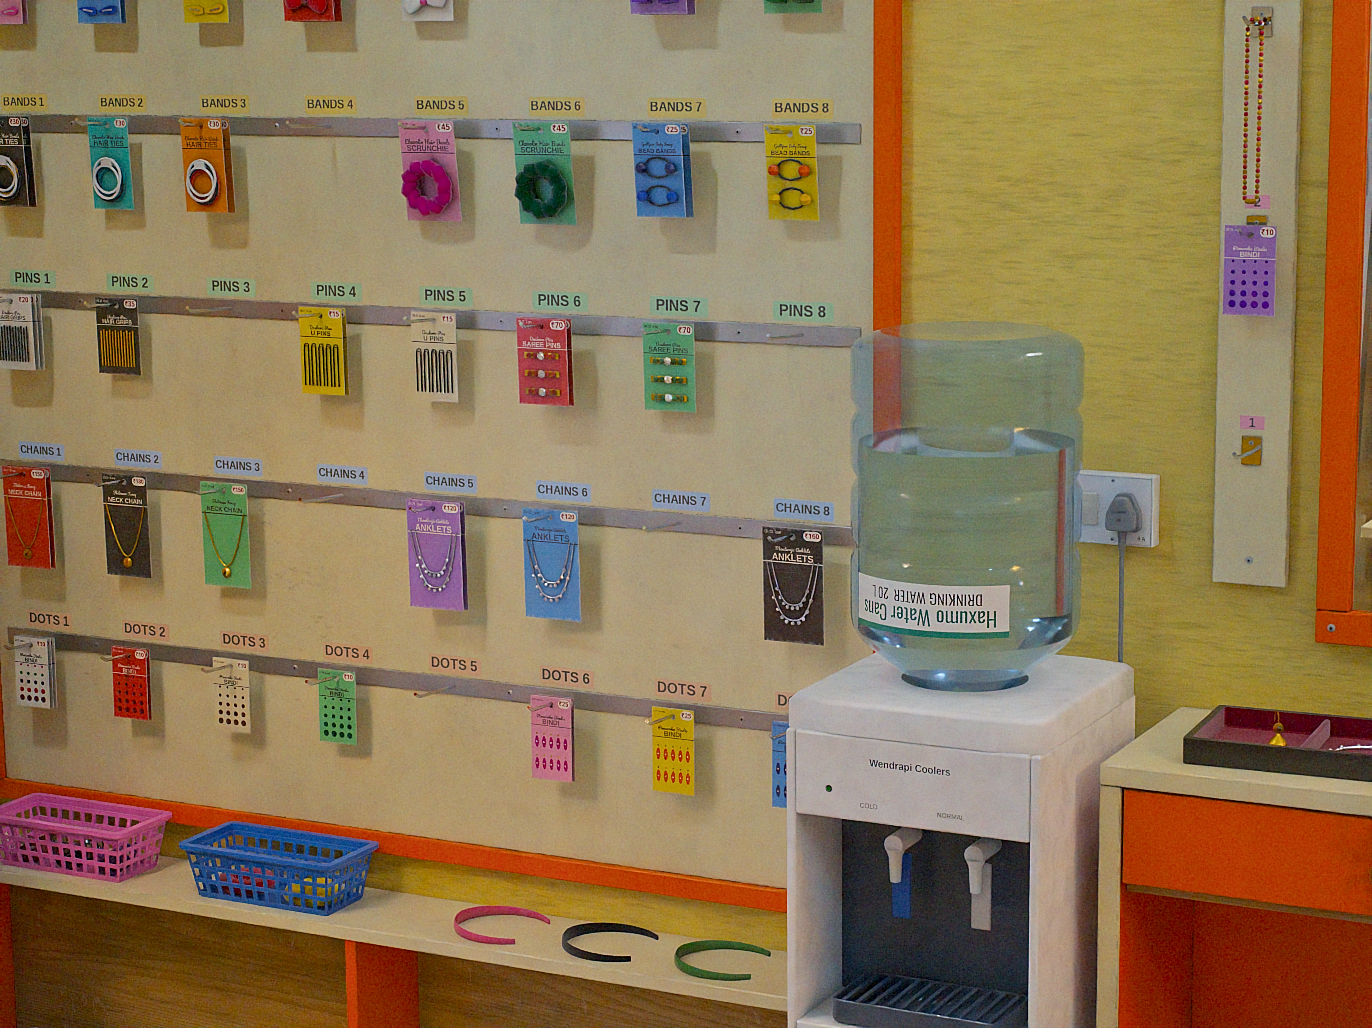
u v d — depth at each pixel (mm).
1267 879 3197
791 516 3711
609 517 3832
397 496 3981
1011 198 3521
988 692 3306
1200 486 3470
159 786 4260
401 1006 4075
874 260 3590
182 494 4155
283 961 4217
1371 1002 3461
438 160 3829
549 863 3955
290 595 4096
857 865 3447
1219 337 3414
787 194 3608
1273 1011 3520
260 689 4147
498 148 3823
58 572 4283
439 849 4035
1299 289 3376
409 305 3926
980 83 3516
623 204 3751
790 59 3610
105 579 4245
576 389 3827
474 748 3993
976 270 3557
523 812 3973
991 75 3508
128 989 4361
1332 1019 3487
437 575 3916
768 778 3788
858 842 3441
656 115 3707
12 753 4381
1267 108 3344
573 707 3866
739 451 3731
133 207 4077
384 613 4026
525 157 3763
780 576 3695
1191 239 3426
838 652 3712
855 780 3283
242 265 4042
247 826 4163
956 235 3562
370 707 4063
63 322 4204
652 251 3742
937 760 3232
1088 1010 3386
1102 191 3467
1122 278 3473
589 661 3885
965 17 3511
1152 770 3235
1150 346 3470
